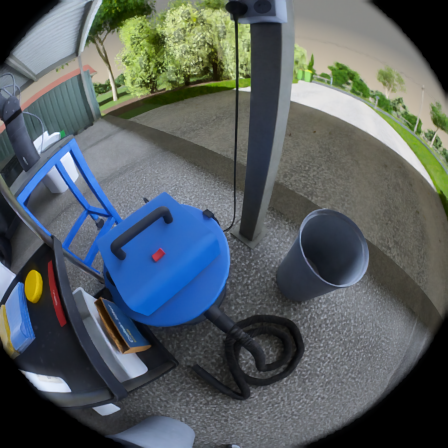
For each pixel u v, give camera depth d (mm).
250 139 474
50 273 234
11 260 601
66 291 207
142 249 320
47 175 1034
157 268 291
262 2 116
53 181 1122
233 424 183
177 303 320
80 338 140
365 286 561
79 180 1401
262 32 213
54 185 1182
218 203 1046
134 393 286
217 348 499
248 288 682
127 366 260
